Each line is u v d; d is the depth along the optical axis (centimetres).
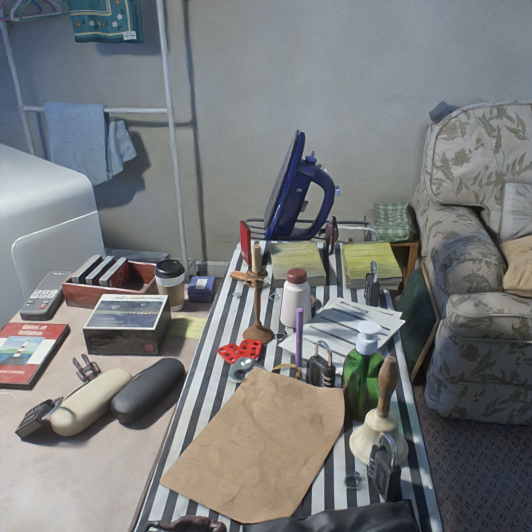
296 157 131.5
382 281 114.1
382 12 209.1
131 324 103.0
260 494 69.2
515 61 211.9
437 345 178.0
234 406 83.4
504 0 202.1
